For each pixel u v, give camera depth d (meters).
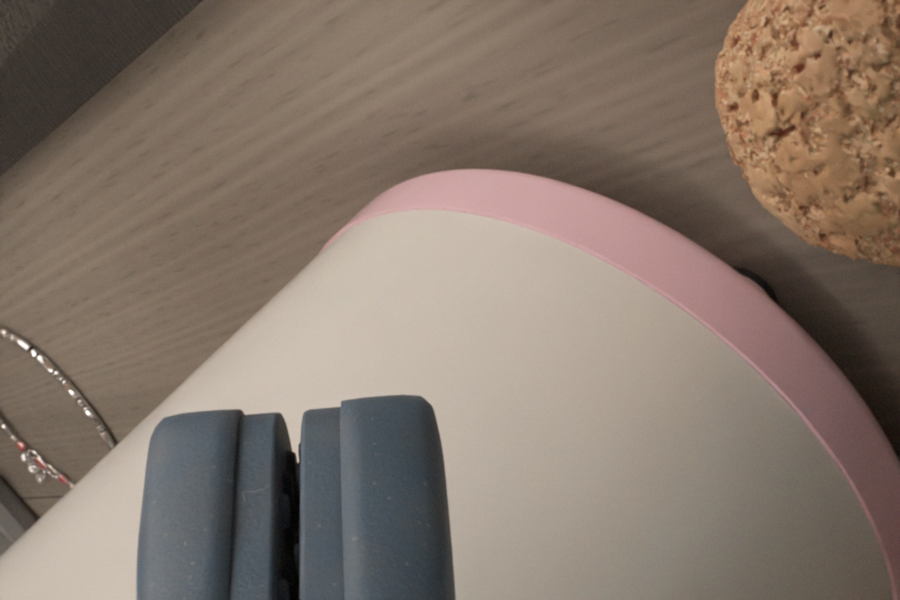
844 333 0.190
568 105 0.196
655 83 0.183
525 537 0.158
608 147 0.197
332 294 0.191
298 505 0.120
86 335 0.377
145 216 0.306
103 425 0.414
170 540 0.104
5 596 0.165
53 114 0.291
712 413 0.172
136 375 0.372
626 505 0.163
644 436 0.167
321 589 0.100
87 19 0.255
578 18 0.184
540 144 0.206
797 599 0.171
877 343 0.187
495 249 0.186
